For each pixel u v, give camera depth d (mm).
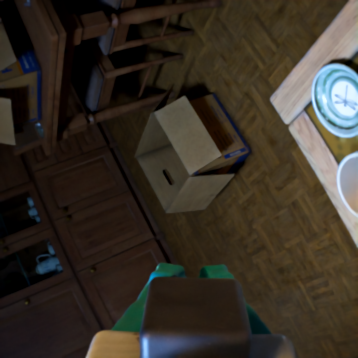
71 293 2865
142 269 2940
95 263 2855
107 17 1422
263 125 1718
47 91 1535
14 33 1545
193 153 1723
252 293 2279
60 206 2952
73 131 2014
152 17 1510
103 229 2974
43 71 1493
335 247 1581
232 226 2220
